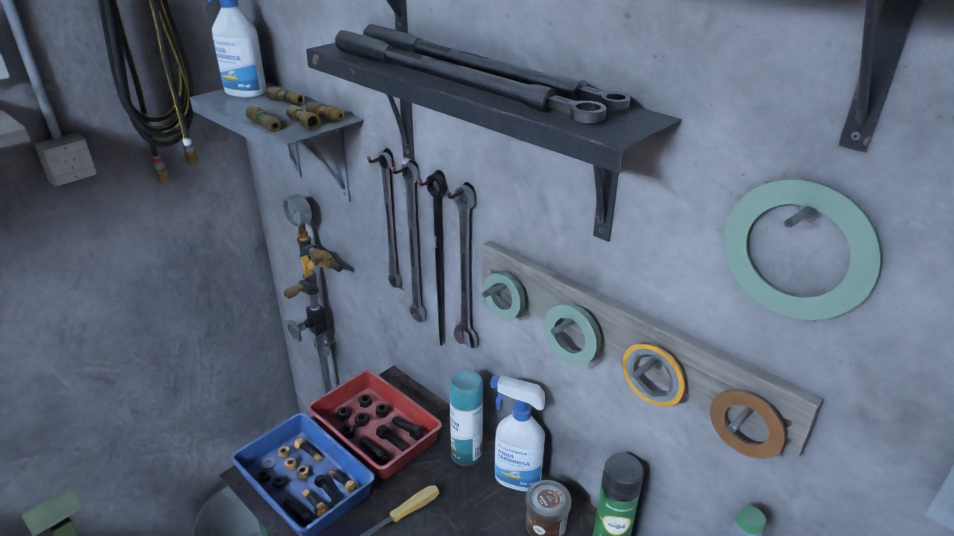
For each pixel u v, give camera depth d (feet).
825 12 2.116
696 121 2.573
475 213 3.721
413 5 3.404
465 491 4.130
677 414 3.259
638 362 3.212
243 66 4.304
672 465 3.426
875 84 2.088
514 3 2.954
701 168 2.638
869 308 2.395
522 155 3.291
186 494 6.333
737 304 2.772
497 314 3.680
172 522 6.339
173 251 5.272
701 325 2.944
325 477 4.142
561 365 3.727
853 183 2.263
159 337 5.475
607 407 3.598
